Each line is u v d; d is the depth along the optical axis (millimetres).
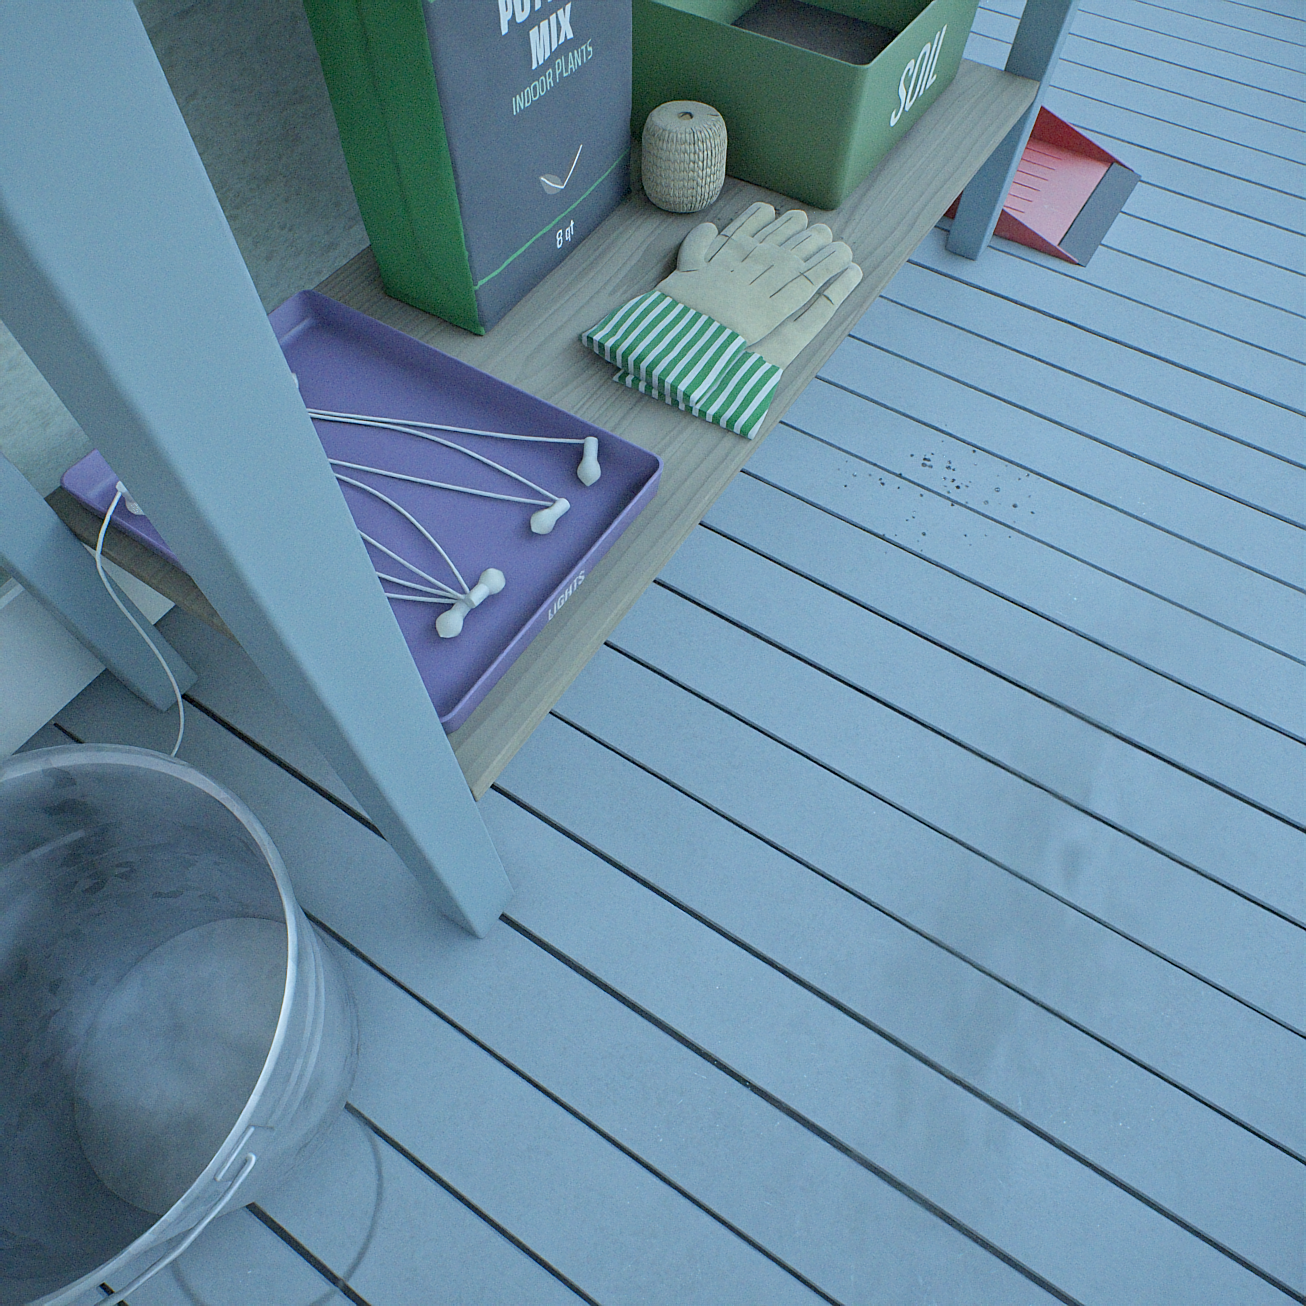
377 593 339
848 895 721
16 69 158
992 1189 616
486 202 650
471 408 686
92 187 179
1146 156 1254
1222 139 1280
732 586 873
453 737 549
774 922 710
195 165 195
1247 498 935
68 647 768
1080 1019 673
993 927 708
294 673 333
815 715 803
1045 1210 609
